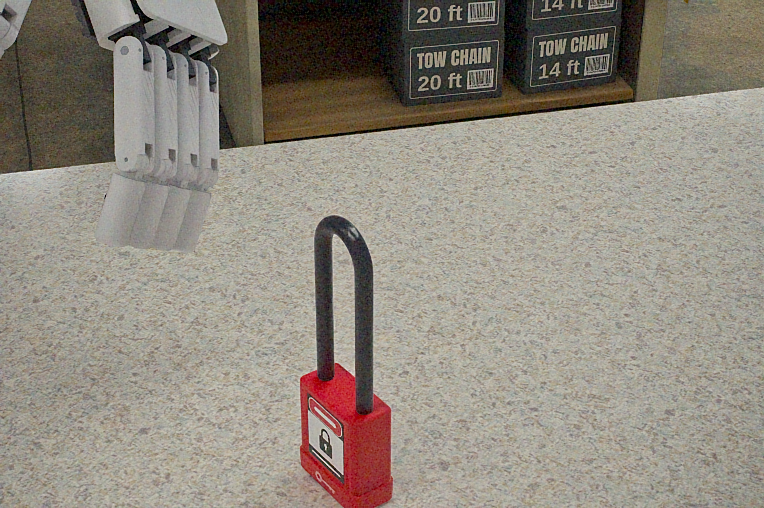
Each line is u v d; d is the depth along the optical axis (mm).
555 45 2383
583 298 728
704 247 770
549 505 598
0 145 2509
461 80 2373
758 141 873
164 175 611
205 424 642
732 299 728
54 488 605
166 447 628
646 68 2419
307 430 601
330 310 572
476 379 670
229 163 847
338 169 841
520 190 821
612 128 887
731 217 797
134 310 717
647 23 2373
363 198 813
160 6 599
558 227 787
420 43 2321
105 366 678
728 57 2833
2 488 605
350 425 567
